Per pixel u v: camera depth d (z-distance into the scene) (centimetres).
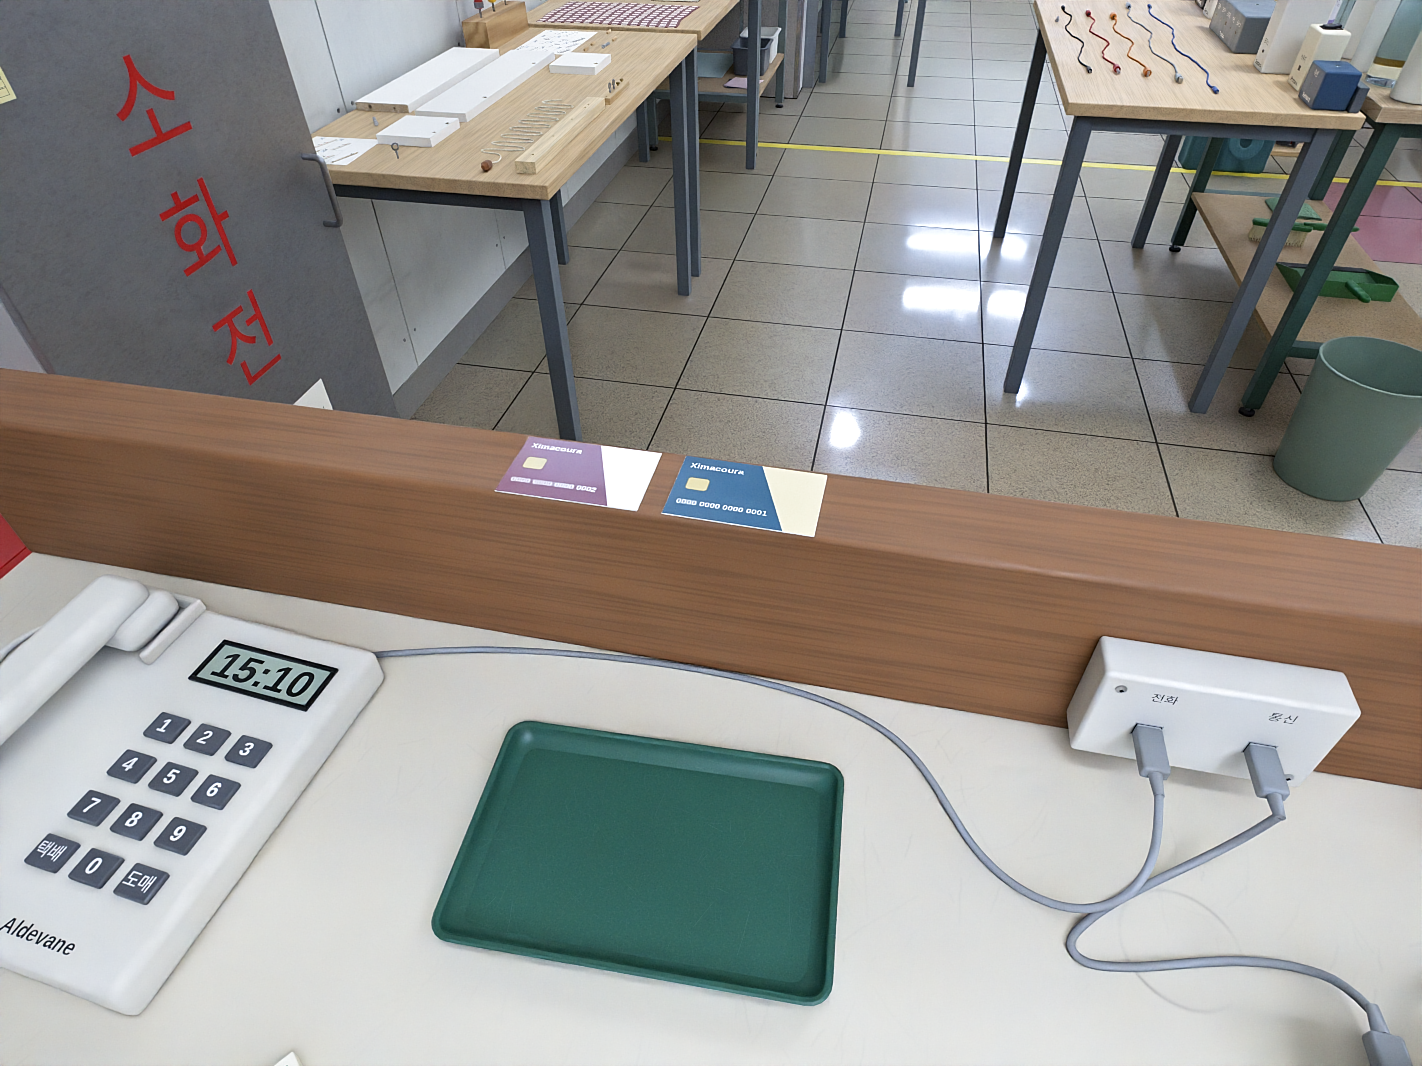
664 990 40.4
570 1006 39.9
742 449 221.8
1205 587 42.0
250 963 41.5
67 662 47.6
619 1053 38.4
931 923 42.6
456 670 55.0
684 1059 38.2
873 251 311.8
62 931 39.6
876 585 46.3
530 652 55.6
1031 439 223.6
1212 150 284.1
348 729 51.6
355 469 49.9
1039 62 279.1
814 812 46.7
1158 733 44.4
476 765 49.7
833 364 253.1
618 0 275.4
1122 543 44.4
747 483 48.4
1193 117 183.2
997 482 210.3
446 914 42.3
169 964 40.3
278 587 59.4
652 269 302.7
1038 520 45.8
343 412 54.4
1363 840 45.6
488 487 48.5
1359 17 198.0
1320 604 41.0
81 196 108.7
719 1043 38.7
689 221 272.9
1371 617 40.6
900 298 284.0
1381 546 44.0
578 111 178.2
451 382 247.9
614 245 318.5
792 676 53.3
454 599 55.7
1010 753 49.9
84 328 111.6
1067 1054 38.2
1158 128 189.4
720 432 227.6
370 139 172.6
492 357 258.3
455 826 46.8
